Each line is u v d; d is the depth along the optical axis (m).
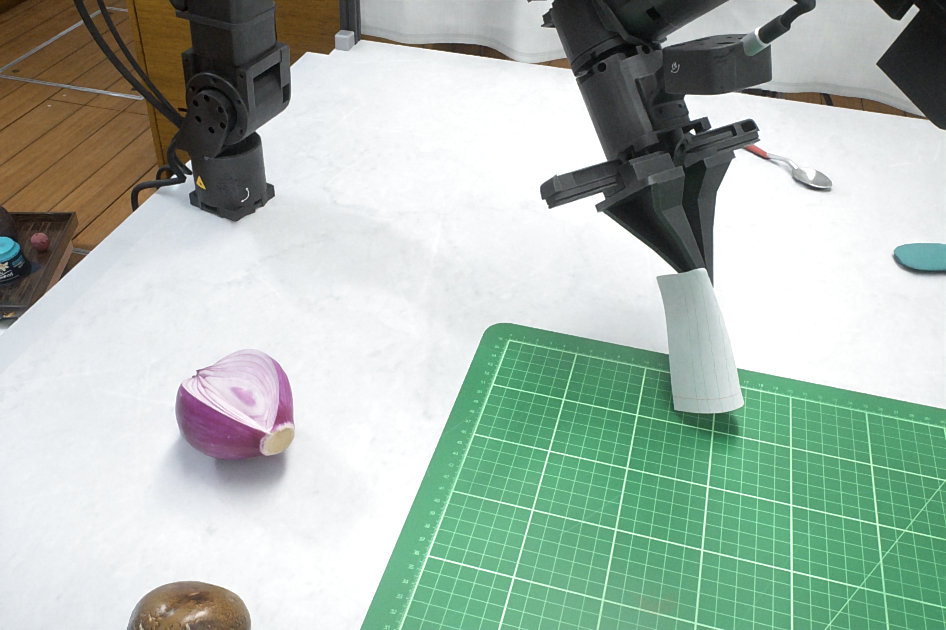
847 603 0.504
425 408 0.617
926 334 0.698
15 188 2.175
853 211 0.838
